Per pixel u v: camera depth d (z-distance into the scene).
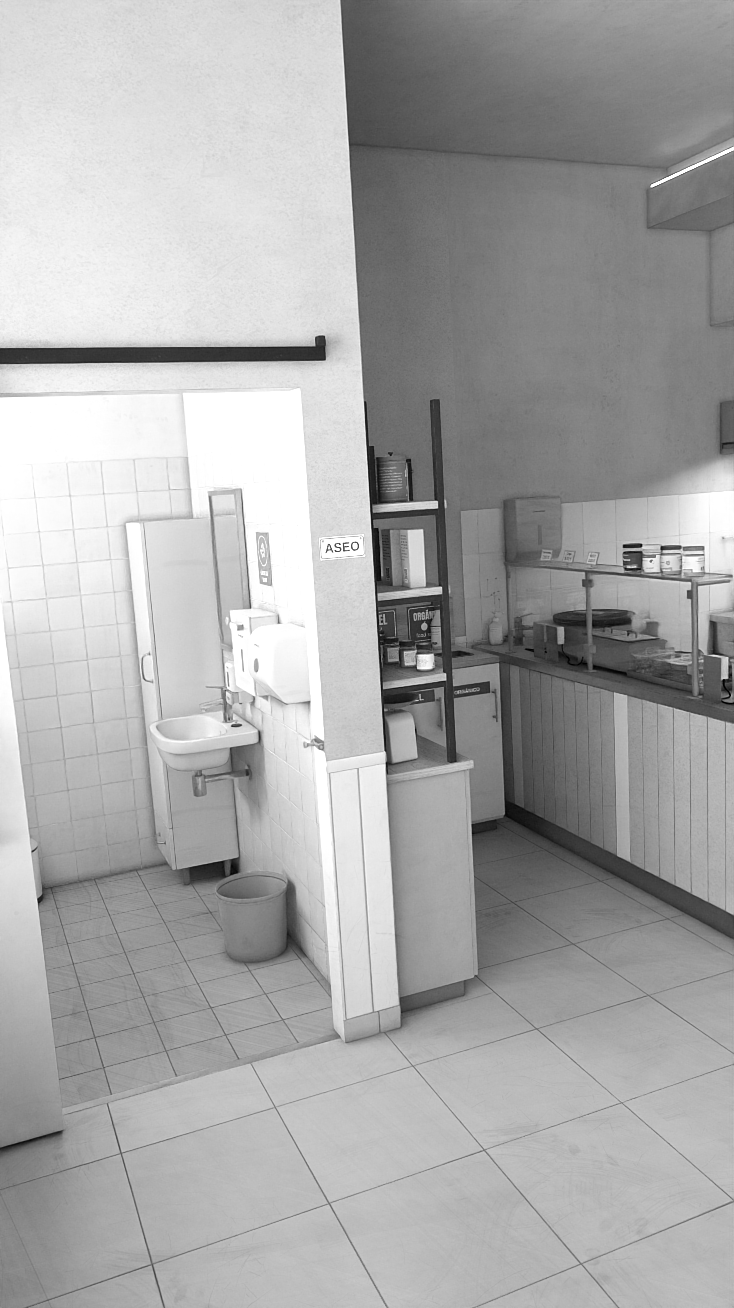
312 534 3.039
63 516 4.616
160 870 4.935
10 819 2.748
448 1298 2.247
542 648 4.948
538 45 3.911
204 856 4.702
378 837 3.252
